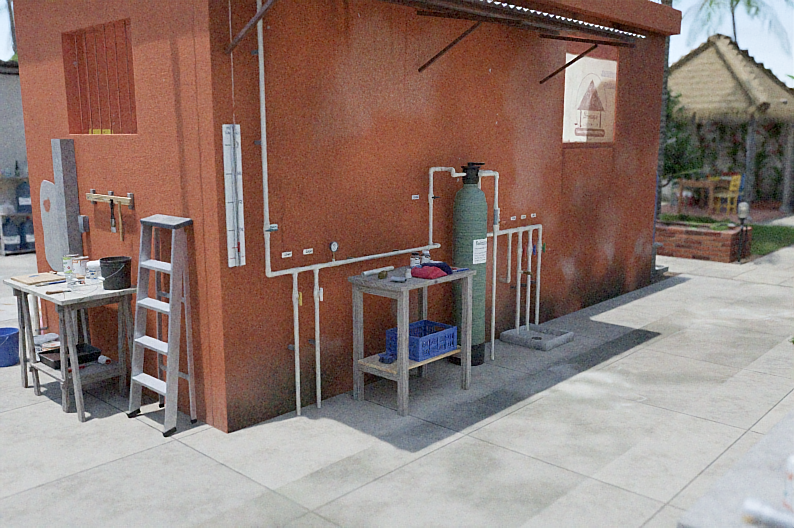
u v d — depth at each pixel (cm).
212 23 385.6
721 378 523.4
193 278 428.8
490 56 569.3
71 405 471.5
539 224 637.7
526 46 604.1
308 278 457.8
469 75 552.7
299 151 439.9
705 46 1570.5
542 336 626.5
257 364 436.2
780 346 603.2
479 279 541.3
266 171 412.8
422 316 517.2
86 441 415.7
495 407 467.5
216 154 397.3
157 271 446.0
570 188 687.1
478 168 533.6
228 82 397.3
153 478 370.6
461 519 330.6
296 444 411.4
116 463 387.6
